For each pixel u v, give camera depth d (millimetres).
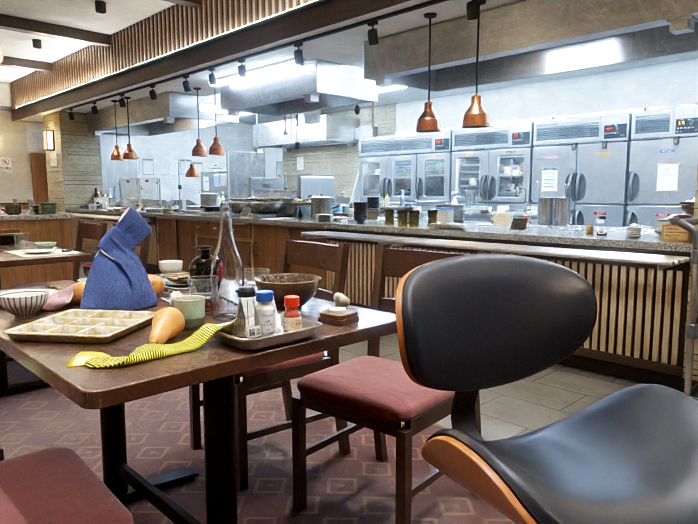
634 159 6749
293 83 5723
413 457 2266
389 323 1407
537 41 3743
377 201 5242
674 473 857
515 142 7817
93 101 7898
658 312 2998
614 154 6905
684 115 6349
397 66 4592
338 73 5660
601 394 2970
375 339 2133
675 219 2953
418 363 956
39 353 1140
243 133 13306
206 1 5385
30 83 9172
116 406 1867
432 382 1003
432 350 983
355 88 5836
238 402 1976
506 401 2870
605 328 3201
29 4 5809
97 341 1202
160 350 1105
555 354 1133
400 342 947
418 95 9557
